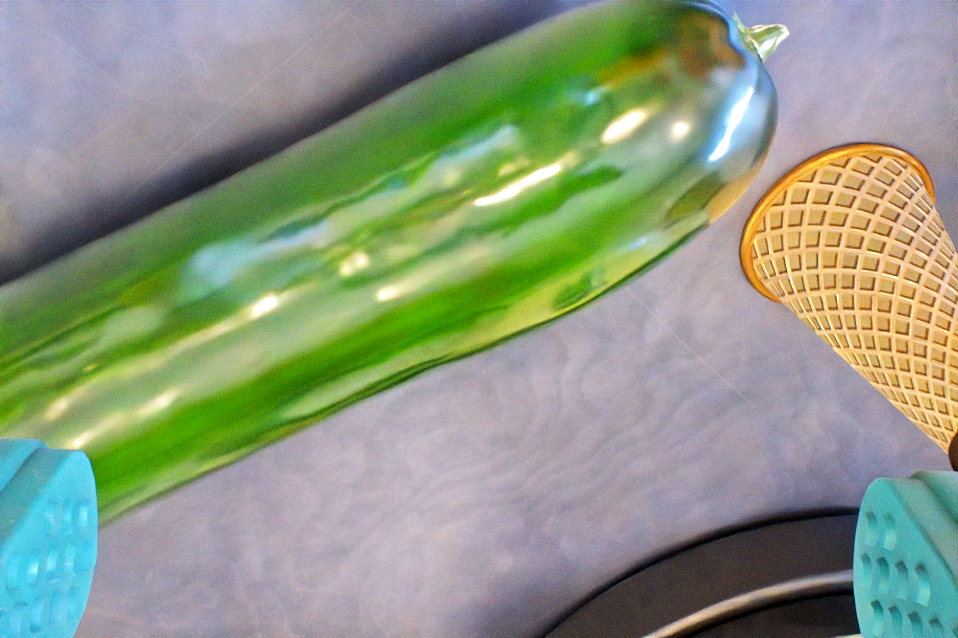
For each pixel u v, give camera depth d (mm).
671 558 363
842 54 275
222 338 226
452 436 321
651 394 327
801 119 283
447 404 314
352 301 224
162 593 333
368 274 224
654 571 362
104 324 228
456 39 252
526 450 330
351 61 250
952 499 110
